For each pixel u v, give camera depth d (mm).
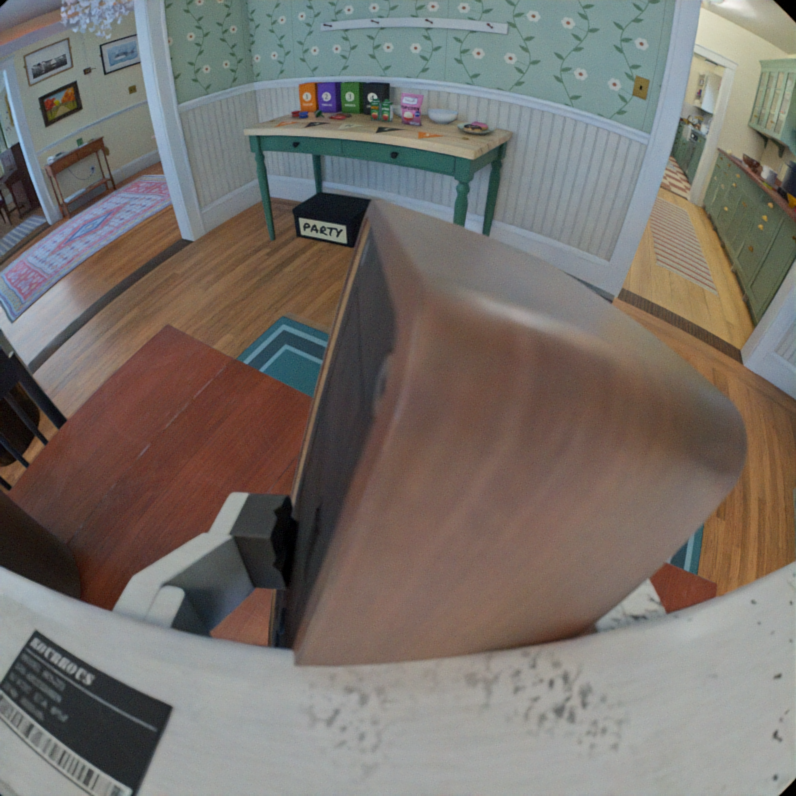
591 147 1480
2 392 454
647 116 1200
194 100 1718
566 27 1068
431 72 1572
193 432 499
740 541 1060
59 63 1945
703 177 3247
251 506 84
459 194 1493
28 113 2028
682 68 904
